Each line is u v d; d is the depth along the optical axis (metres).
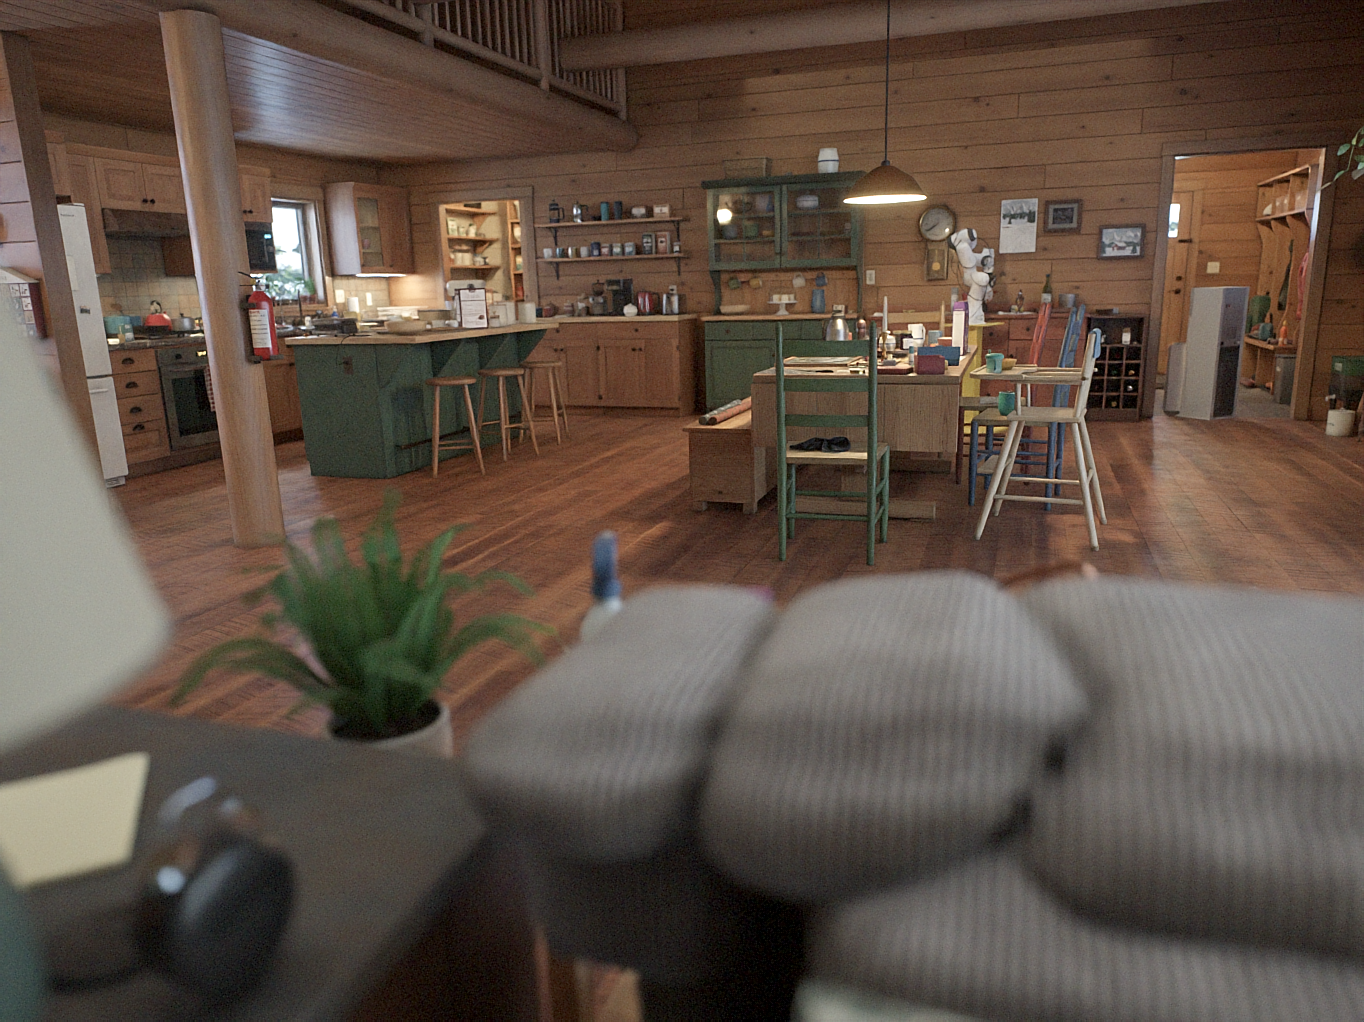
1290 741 0.499
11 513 0.420
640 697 0.637
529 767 0.617
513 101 6.678
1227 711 0.522
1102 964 0.484
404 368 6.385
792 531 4.539
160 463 6.823
